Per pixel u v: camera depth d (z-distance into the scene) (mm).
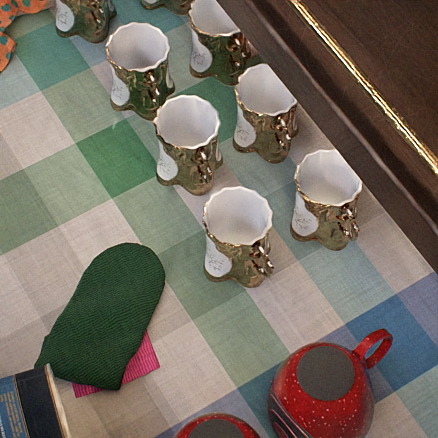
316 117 672
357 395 906
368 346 925
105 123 1125
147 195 1080
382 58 664
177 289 1026
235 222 1036
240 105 1051
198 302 1019
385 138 633
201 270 1037
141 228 1060
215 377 980
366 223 1067
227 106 1139
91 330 988
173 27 1194
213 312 1014
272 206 1076
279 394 922
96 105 1137
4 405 871
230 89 1151
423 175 620
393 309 1019
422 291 1029
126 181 1088
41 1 1193
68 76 1157
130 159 1102
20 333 1000
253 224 1031
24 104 1136
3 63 1159
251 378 980
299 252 1049
